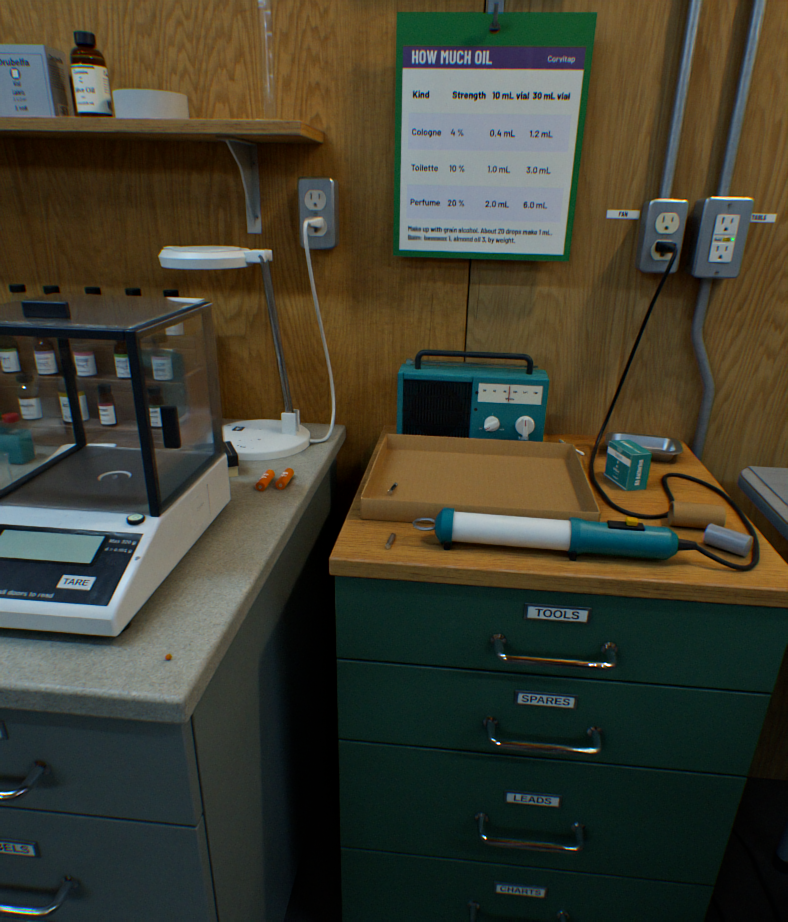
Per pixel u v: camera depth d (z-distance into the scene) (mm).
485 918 989
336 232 1087
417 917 1003
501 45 963
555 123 994
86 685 568
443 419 1100
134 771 627
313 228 1063
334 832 1317
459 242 1072
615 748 842
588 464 1065
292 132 923
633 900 943
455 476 998
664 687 799
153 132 941
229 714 722
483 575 759
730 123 986
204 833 671
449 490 949
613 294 1106
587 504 906
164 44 1029
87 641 624
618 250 1079
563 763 859
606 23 964
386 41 999
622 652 785
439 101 998
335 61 1015
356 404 1224
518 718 838
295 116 1050
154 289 1178
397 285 1135
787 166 1010
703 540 814
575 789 874
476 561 770
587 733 837
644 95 993
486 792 892
